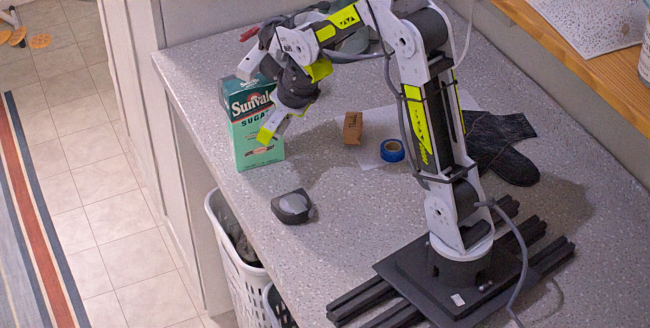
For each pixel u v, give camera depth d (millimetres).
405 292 1311
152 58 1874
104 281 2588
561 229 1446
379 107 1704
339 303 1308
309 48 1313
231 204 1548
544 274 1358
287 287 1374
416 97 1161
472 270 1269
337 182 1553
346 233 1459
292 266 1407
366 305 1325
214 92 1766
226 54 1868
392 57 1839
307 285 1376
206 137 1660
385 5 1128
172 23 1869
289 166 1589
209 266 2347
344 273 1392
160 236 2725
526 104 1688
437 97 1216
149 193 2876
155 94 2164
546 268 1350
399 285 1322
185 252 2537
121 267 2630
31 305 2514
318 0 1996
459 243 1237
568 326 1290
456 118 1208
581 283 1354
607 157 1489
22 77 3419
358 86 1765
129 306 2513
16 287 2569
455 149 1242
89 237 2730
